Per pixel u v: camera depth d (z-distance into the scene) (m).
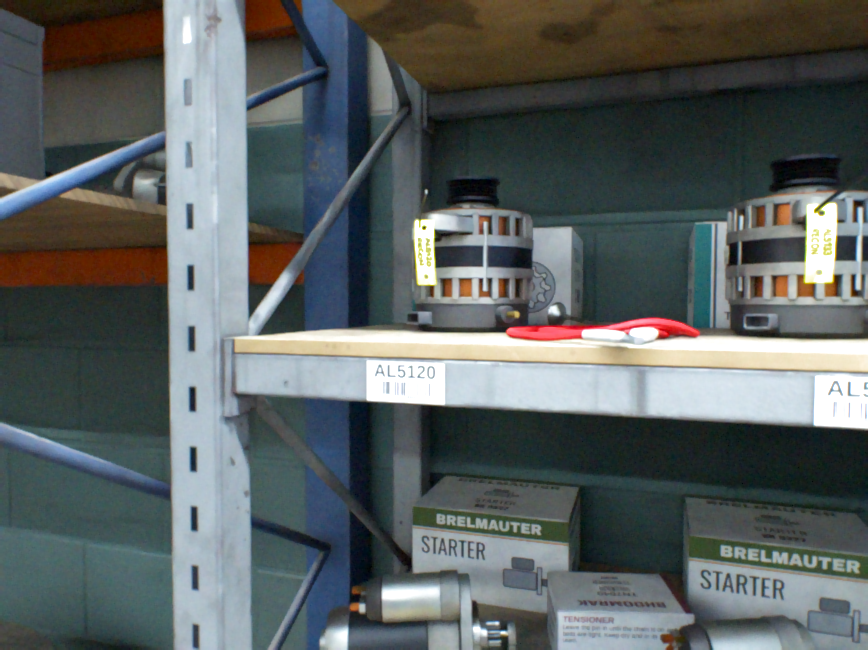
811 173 0.526
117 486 1.250
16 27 0.616
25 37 0.625
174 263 0.521
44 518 1.314
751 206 0.528
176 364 0.524
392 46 0.786
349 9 0.686
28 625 1.343
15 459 1.333
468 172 1.002
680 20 0.712
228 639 0.529
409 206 0.973
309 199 0.993
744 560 0.713
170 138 0.517
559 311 0.718
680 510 0.923
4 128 0.606
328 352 0.489
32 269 1.226
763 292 0.519
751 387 0.397
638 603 0.667
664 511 0.930
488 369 0.450
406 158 0.971
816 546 0.695
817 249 0.450
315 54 0.944
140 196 0.865
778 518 0.785
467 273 0.584
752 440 0.889
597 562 0.963
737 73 0.828
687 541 0.775
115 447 1.251
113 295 1.235
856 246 0.491
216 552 0.518
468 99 0.942
